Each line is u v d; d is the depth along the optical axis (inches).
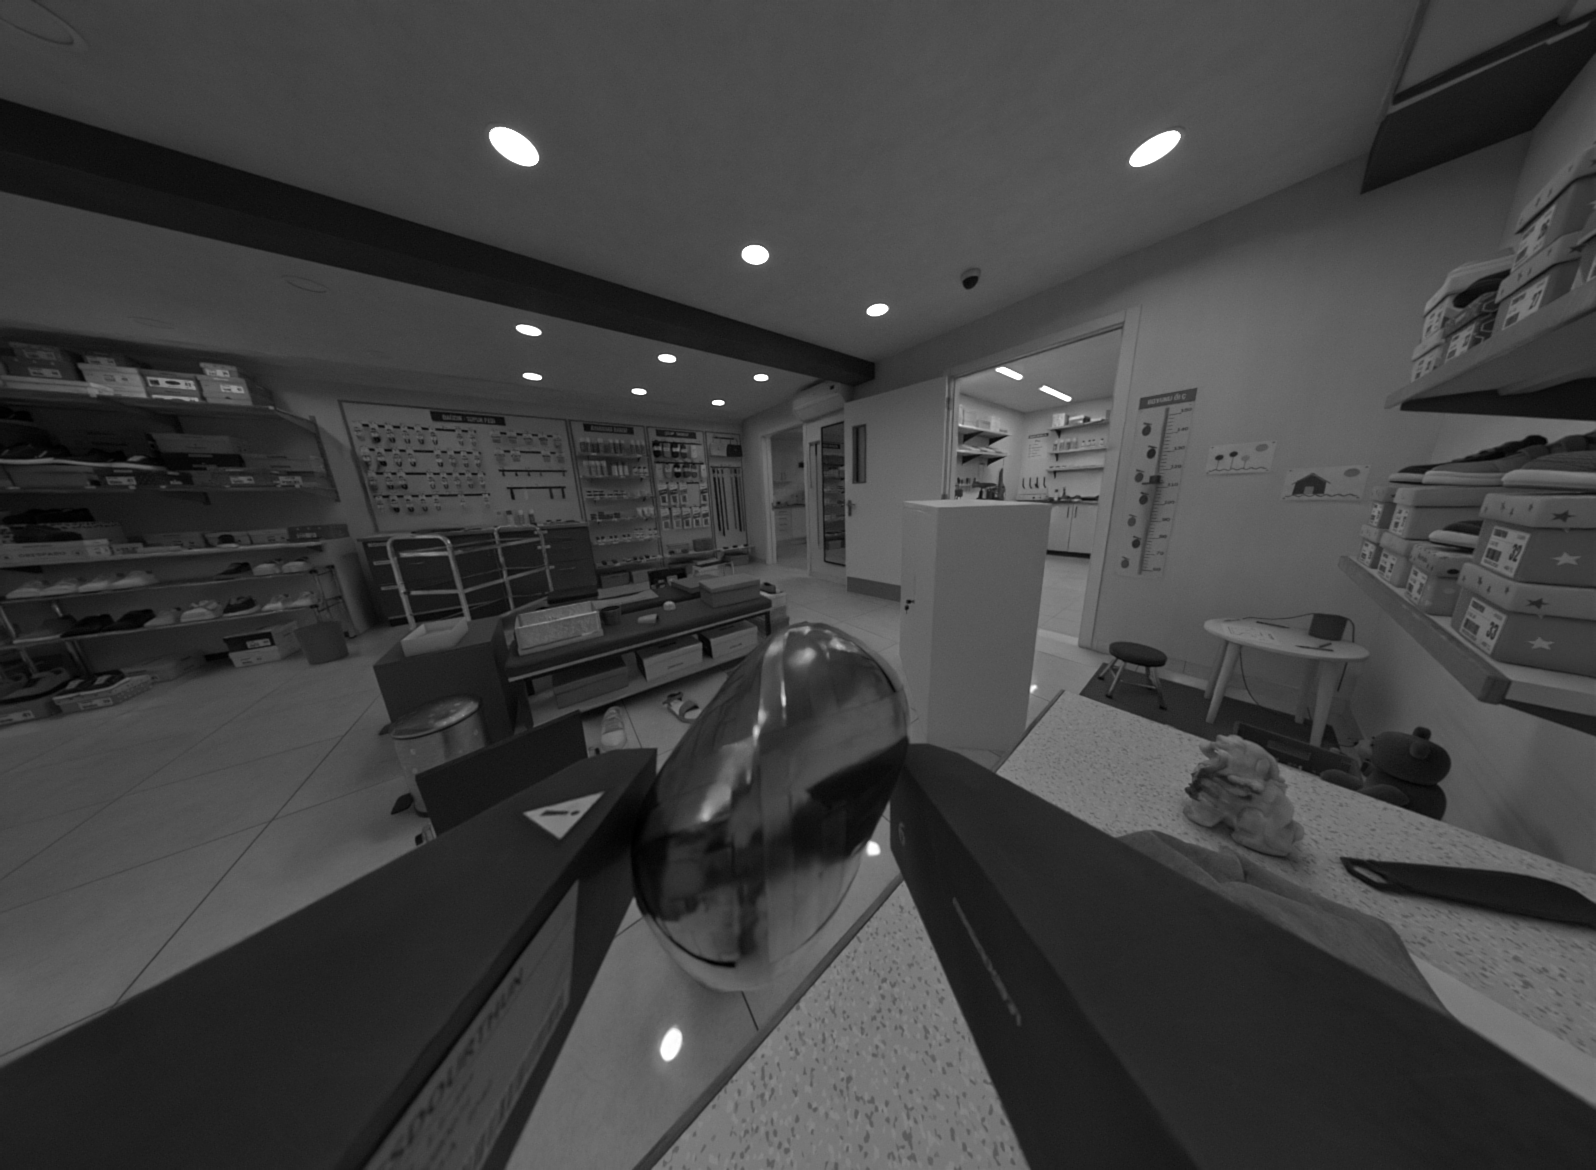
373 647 110.39
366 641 115.70
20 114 39.60
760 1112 7.13
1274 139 49.82
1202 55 39.63
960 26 36.56
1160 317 72.10
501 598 137.16
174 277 69.70
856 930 10.12
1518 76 37.39
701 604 86.47
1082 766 15.70
